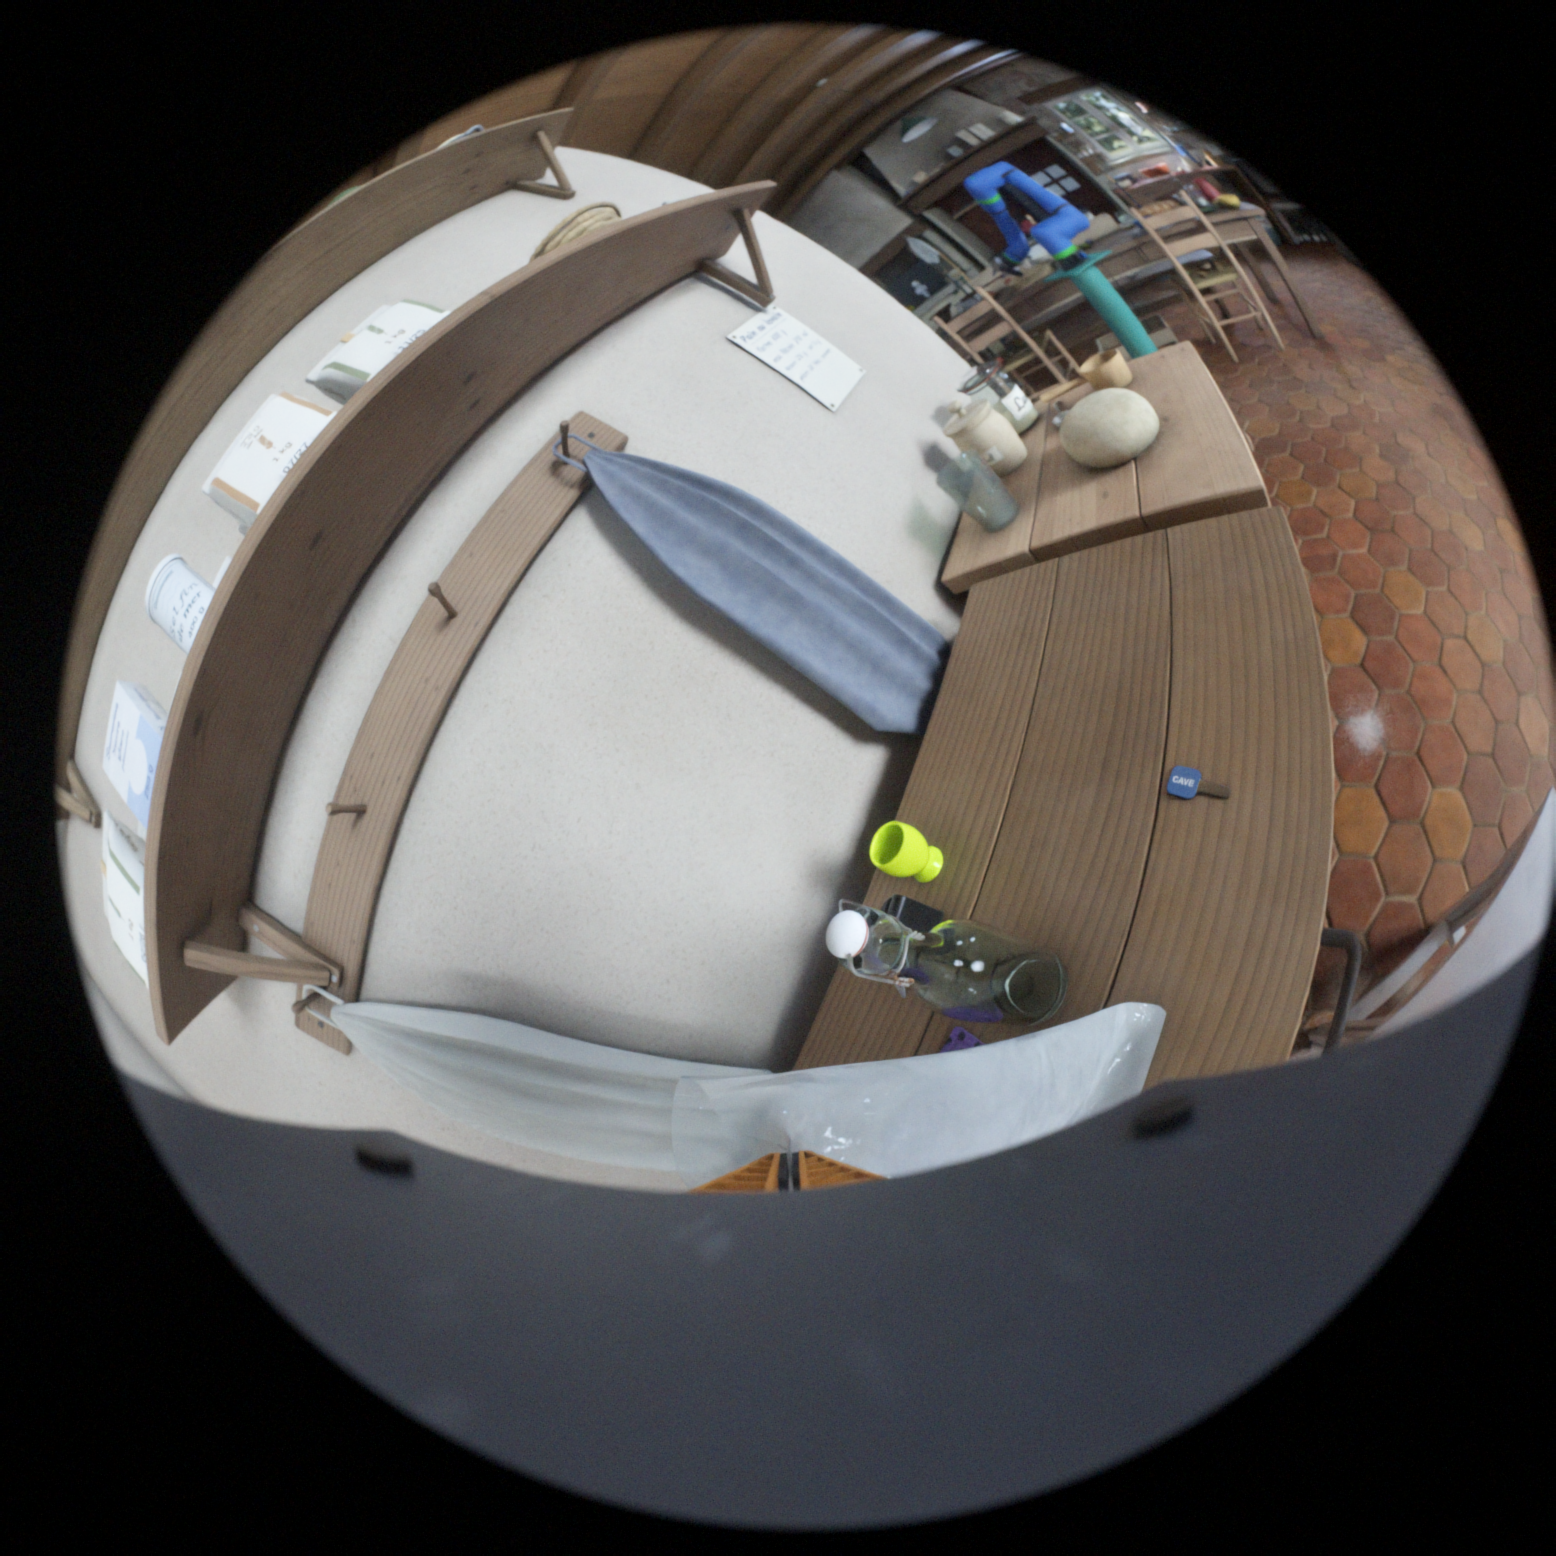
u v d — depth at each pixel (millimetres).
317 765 302
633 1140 424
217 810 163
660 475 423
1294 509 734
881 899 508
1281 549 242
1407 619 394
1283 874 196
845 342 635
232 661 146
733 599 485
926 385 743
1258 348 766
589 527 452
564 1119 369
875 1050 412
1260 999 177
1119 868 309
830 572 552
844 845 640
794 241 566
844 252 2467
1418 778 361
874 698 578
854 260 2539
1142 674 353
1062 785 385
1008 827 416
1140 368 462
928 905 452
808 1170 89
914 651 615
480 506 381
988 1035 332
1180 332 1236
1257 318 664
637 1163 413
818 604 527
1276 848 207
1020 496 616
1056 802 384
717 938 546
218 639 121
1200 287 671
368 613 326
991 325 1592
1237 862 230
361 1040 266
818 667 532
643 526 430
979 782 469
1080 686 409
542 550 426
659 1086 444
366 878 318
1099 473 484
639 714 495
